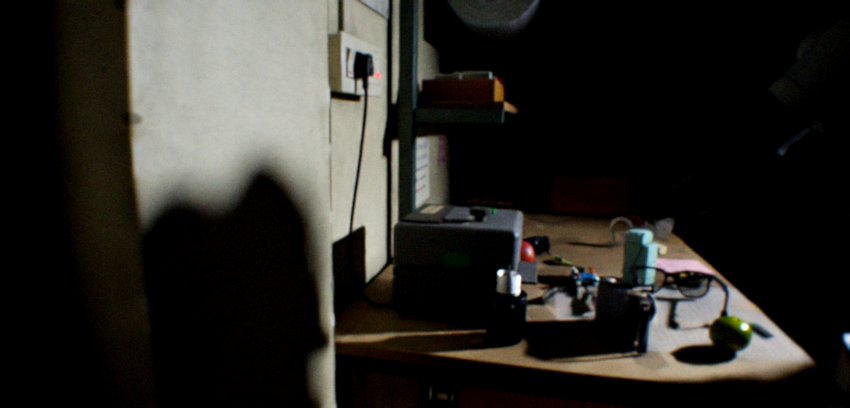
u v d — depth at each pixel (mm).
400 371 707
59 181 316
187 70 338
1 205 283
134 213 303
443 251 754
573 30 5464
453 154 1885
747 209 5320
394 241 775
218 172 381
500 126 3740
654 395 620
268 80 442
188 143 345
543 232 1413
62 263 331
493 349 680
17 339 296
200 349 370
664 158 5490
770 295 3147
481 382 678
